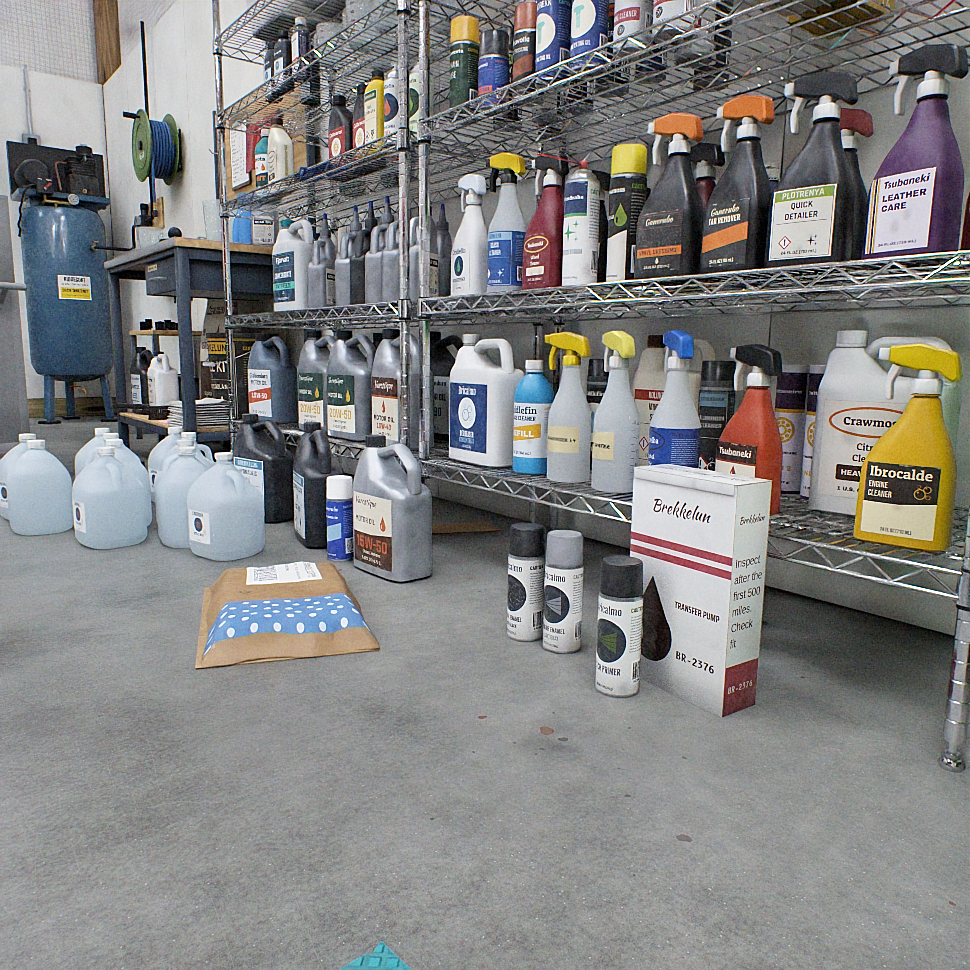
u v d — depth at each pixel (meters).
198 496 1.859
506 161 1.619
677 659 1.151
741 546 1.062
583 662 1.283
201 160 4.188
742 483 1.049
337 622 1.338
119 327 3.699
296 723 1.059
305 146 3.113
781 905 0.719
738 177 1.179
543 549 1.364
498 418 1.692
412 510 1.693
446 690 1.169
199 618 1.471
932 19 1.095
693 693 1.131
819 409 1.246
